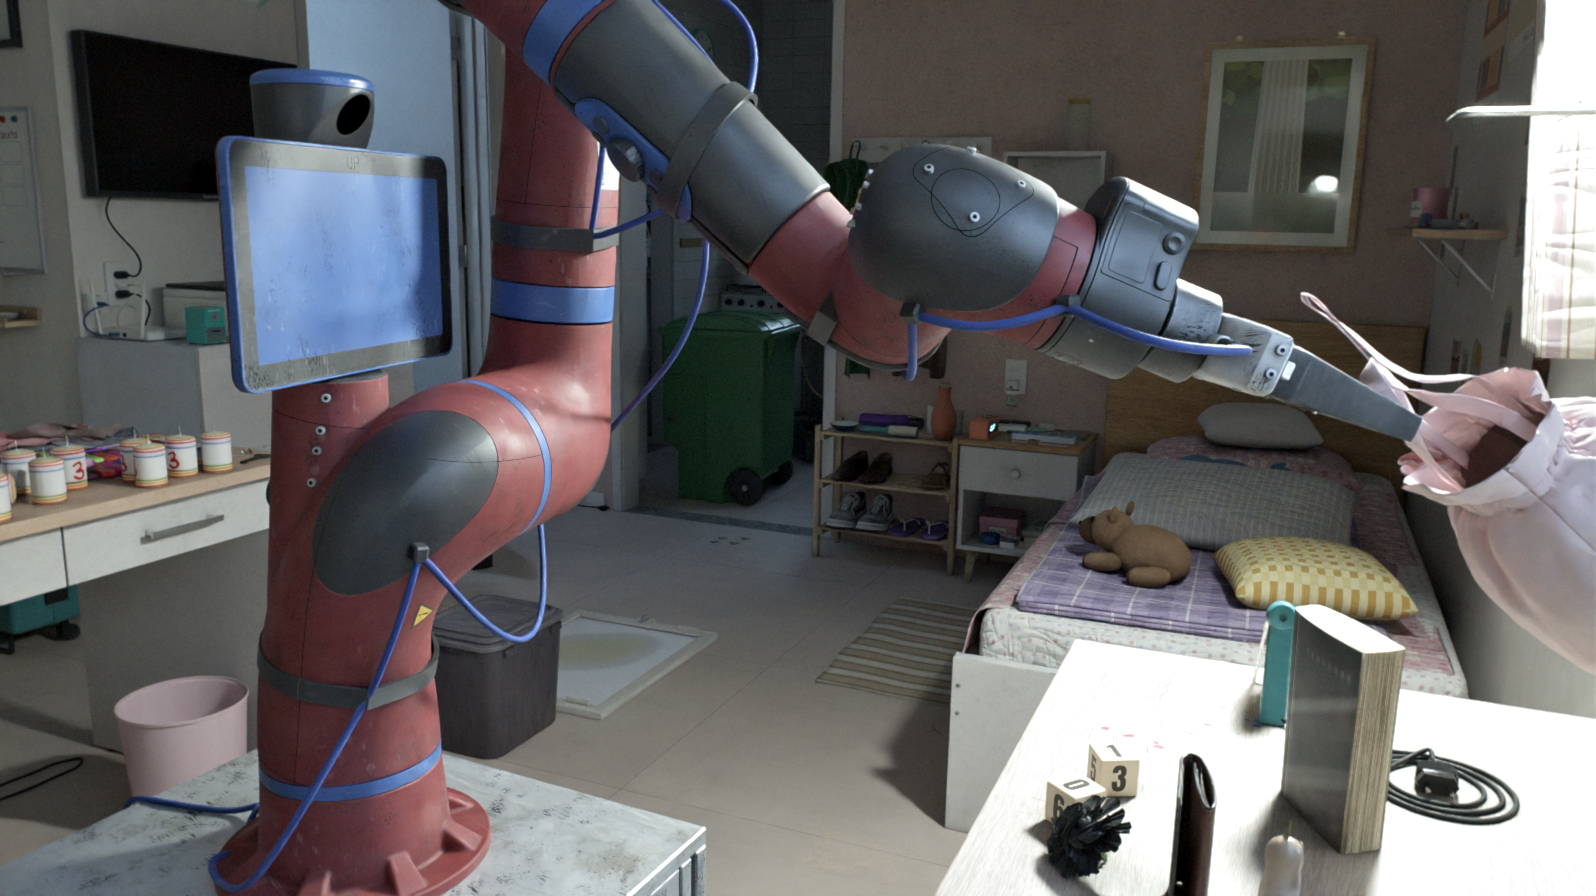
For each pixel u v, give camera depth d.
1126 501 2.834
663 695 3.065
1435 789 1.055
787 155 0.776
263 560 2.383
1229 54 3.737
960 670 2.348
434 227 0.946
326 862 0.871
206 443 2.174
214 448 2.177
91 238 3.228
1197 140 3.828
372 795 0.879
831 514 4.566
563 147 0.958
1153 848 0.957
